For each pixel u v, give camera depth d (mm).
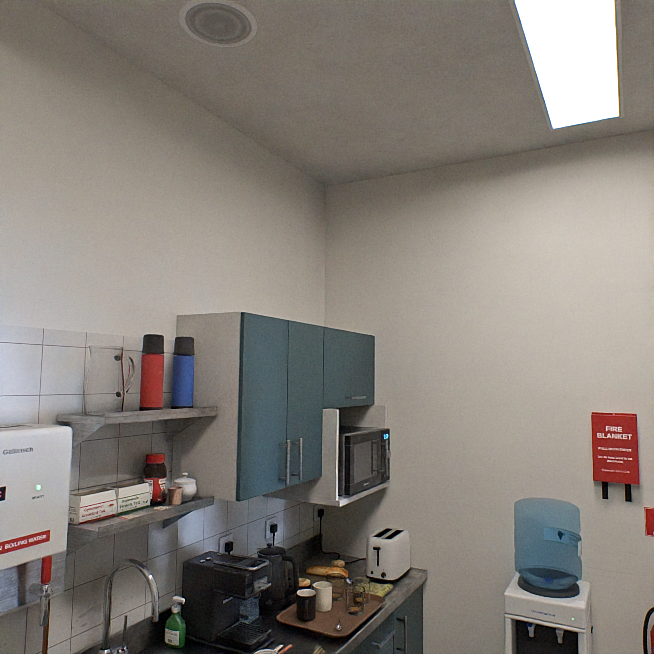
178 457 2101
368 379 2950
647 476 2396
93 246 1841
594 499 2485
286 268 2886
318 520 3074
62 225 1742
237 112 2387
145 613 1973
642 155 2512
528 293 2697
